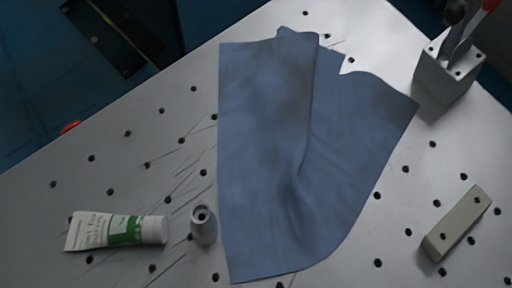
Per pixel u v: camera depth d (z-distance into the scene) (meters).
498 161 0.551
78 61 1.634
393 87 0.600
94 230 0.488
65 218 0.509
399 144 0.560
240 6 1.775
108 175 0.535
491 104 0.591
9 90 1.569
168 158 0.547
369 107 0.584
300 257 0.489
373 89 0.596
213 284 0.476
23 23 1.719
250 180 0.532
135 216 0.486
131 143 0.556
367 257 0.492
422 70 0.589
